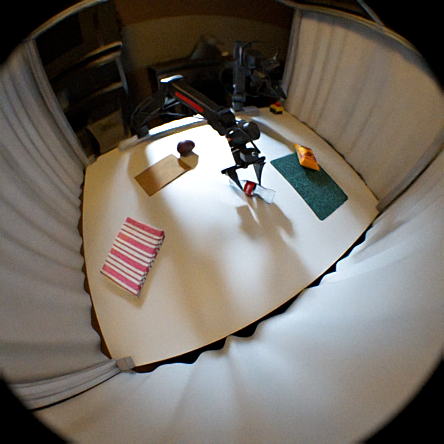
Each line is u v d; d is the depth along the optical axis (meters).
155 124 2.152
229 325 0.400
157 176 0.640
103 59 0.668
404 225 0.197
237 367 0.182
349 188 0.633
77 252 0.467
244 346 0.289
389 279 0.134
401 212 0.311
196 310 0.420
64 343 0.206
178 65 1.192
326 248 0.498
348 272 0.325
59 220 0.400
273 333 0.270
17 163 0.208
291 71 0.698
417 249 0.119
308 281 0.449
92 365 0.240
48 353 0.142
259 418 0.061
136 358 0.338
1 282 0.102
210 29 1.220
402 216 0.256
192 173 0.649
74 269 0.412
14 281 0.141
